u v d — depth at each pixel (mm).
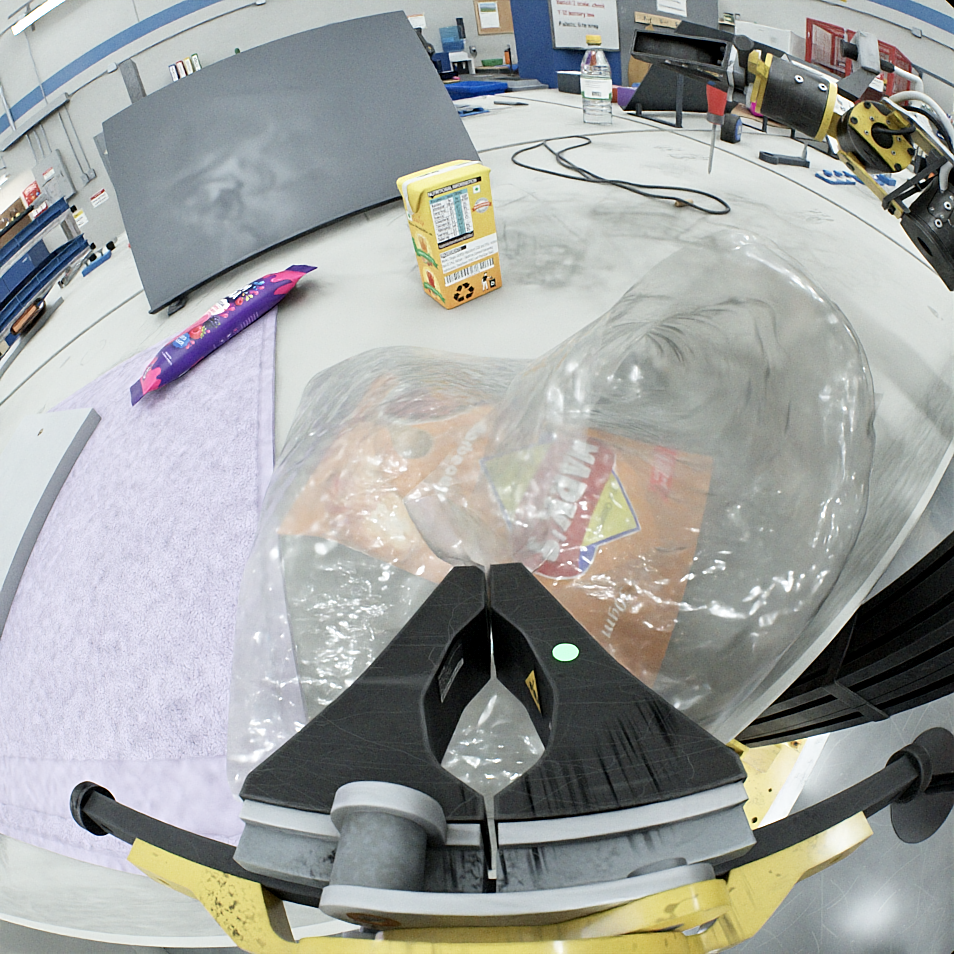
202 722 174
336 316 354
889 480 202
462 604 111
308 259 436
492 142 655
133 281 561
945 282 173
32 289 898
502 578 120
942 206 130
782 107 179
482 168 262
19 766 144
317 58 384
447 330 320
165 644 199
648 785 57
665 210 423
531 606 108
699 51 186
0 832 106
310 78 392
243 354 338
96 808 51
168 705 179
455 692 101
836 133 186
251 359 332
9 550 234
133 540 243
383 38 398
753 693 158
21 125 1720
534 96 1037
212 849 51
